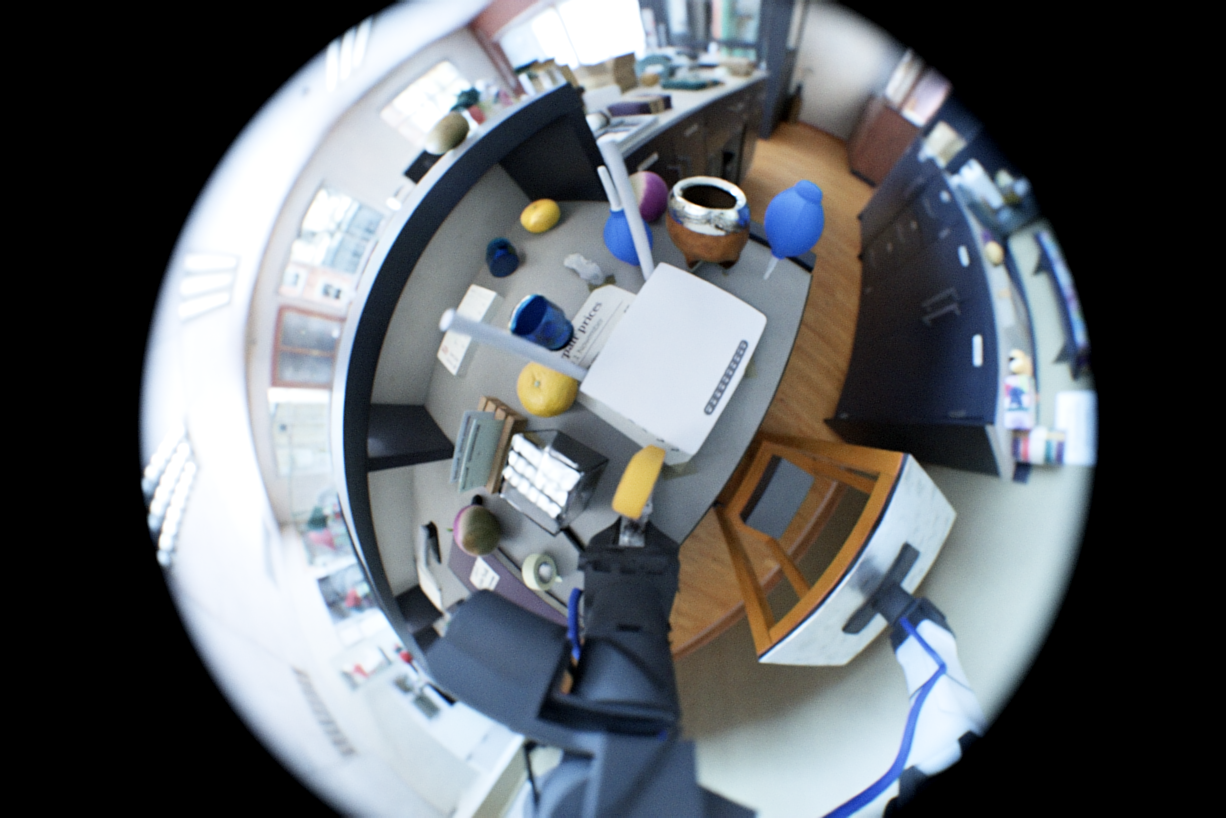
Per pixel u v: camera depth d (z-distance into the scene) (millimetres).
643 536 249
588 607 143
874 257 432
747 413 216
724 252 151
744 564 463
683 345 198
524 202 271
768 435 741
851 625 122
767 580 914
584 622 142
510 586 285
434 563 406
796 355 883
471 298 289
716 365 191
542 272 277
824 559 622
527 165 169
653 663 64
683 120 155
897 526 122
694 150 282
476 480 250
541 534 286
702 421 196
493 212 240
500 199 227
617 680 52
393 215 1021
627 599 119
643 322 206
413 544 441
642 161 236
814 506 864
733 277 210
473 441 219
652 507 245
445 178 66
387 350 228
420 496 390
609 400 217
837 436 822
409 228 77
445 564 384
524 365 284
